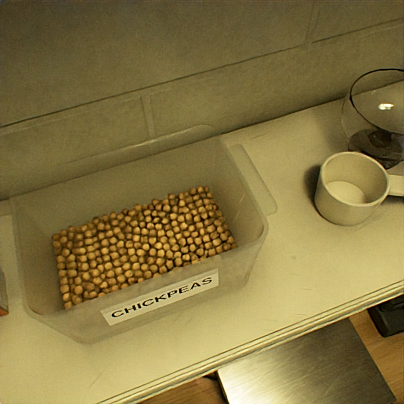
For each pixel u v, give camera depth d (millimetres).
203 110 481
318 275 409
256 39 425
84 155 470
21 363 370
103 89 406
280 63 465
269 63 459
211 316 389
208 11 378
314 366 820
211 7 376
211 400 885
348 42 478
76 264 395
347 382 802
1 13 314
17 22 324
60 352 375
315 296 397
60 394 354
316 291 400
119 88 412
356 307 410
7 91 369
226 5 380
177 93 445
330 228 440
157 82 423
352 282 404
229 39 412
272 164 493
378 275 407
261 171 487
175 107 461
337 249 425
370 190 447
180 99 454
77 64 373
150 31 373
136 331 383
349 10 439
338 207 411
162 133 488
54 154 452
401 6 462
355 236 433
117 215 424
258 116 527
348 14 443
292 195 466
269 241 433
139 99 433
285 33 433
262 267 416
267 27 418
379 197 419
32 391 357
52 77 374
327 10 428
